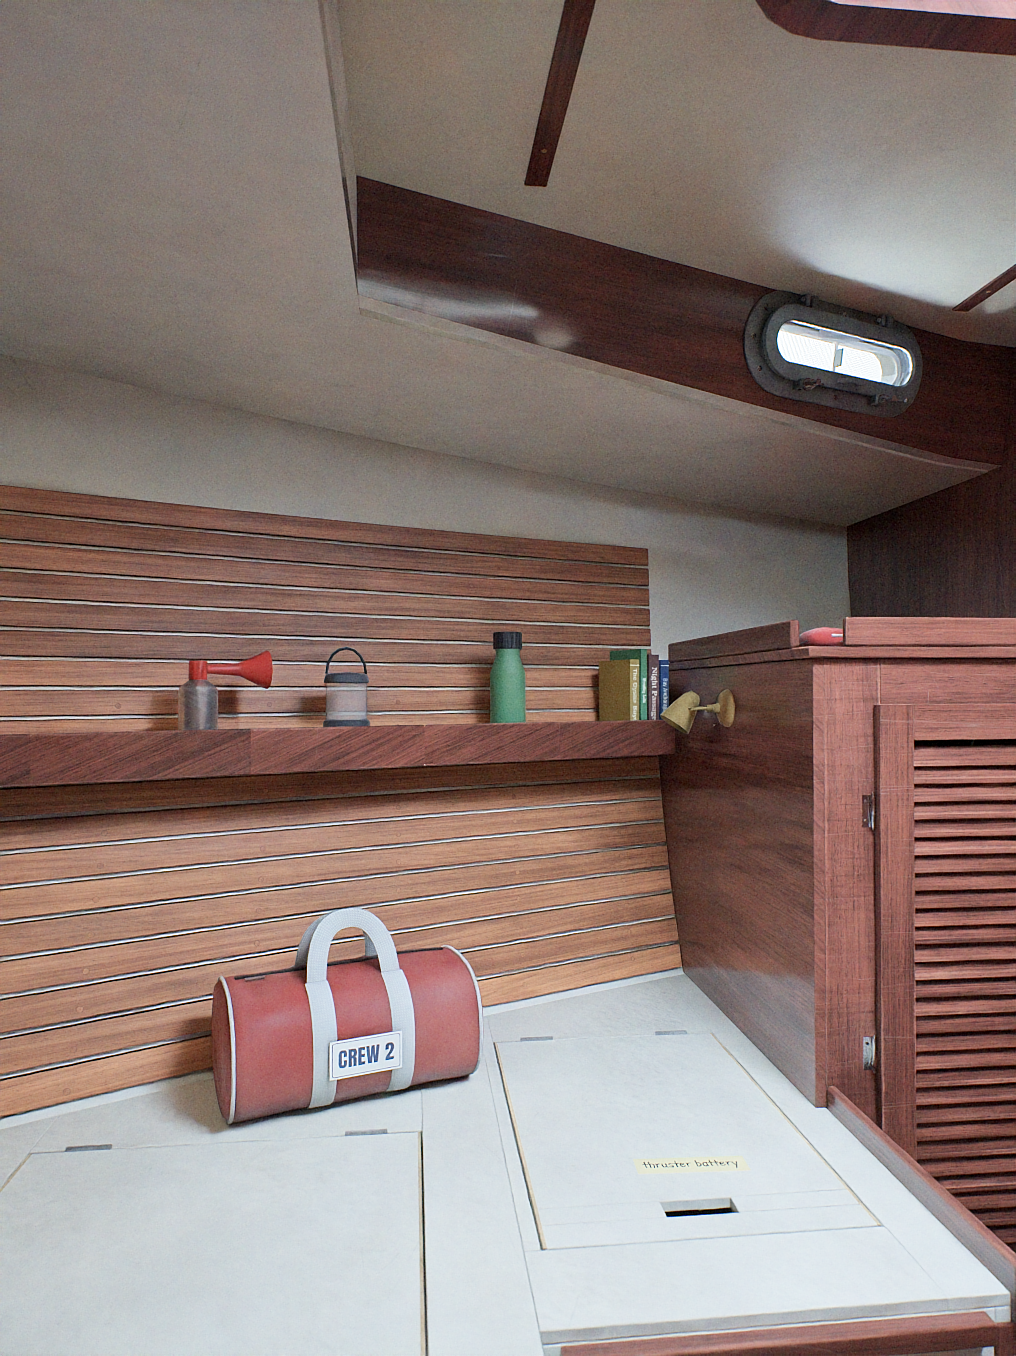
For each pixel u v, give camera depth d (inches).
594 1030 62.69
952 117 42.12
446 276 49.69
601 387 58.97
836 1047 51.04
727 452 72.03
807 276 58.16
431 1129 48.52
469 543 77.54
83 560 61.51
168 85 31.73
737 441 68.94
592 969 71.65
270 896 61.83
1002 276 57.75
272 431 70.11
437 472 77.03
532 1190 42.54
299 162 35.83
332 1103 51.63
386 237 47.87
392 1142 47.13
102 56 30.48
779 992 55.79
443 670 74.49
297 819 64.82
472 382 59.57
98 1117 50.00
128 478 64.30
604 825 78.46
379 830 67.76
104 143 35.49
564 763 78.03
